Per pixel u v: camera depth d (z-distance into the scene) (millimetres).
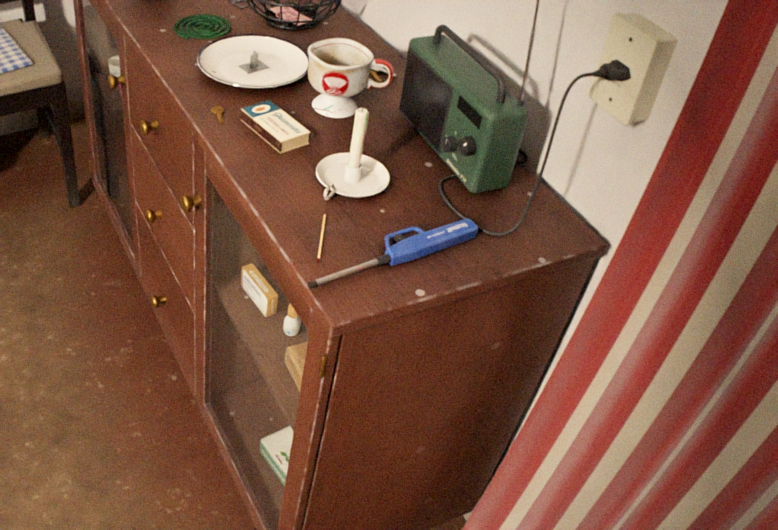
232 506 1644
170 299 1697
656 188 810
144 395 1854
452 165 1083
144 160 1590
